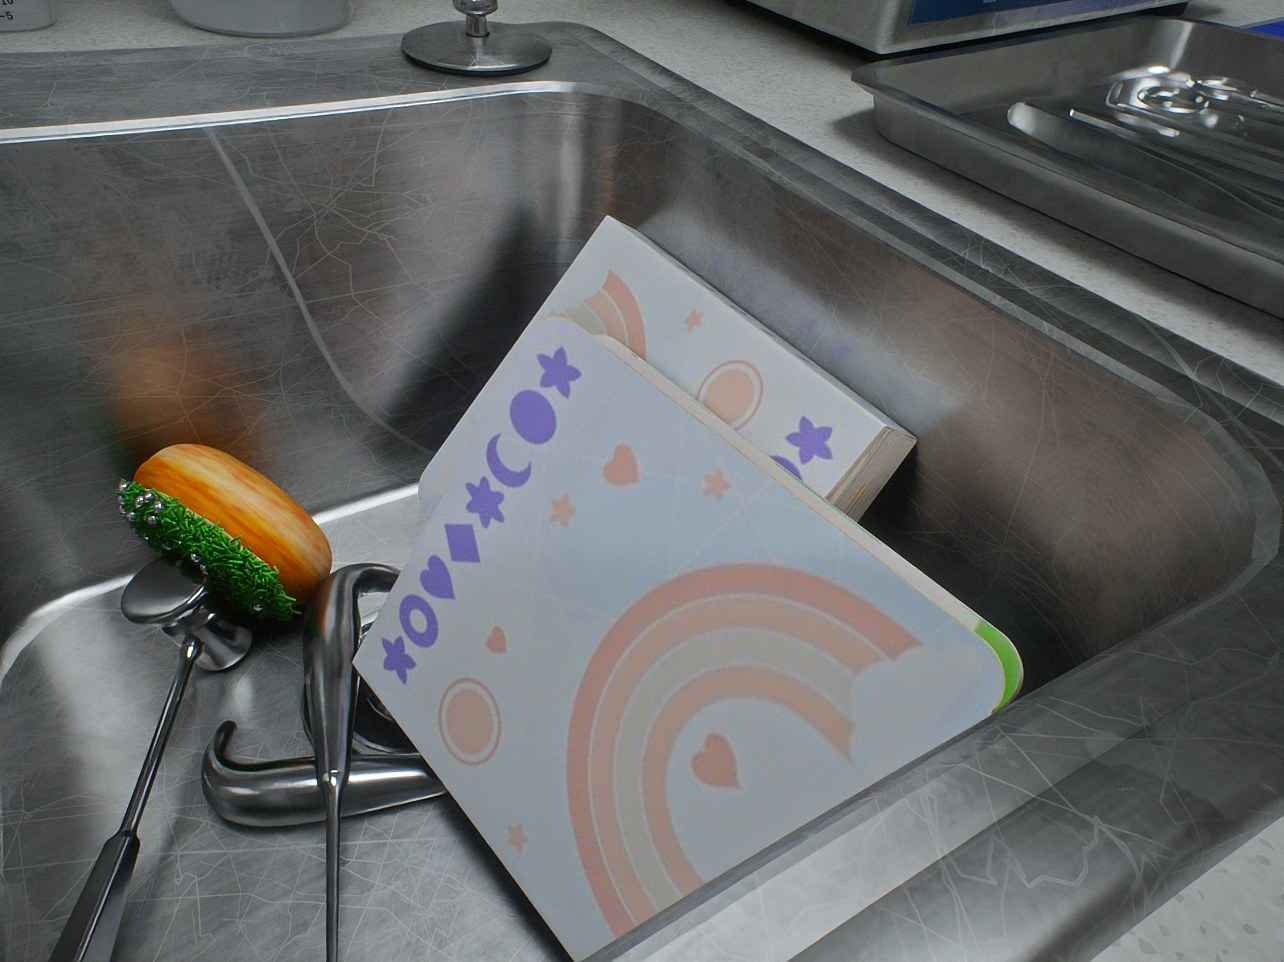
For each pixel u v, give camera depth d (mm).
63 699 361
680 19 491
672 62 430
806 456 295
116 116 325
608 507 277
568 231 427
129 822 304
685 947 116
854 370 313
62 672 371
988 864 126
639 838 266
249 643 374
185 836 321
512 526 299
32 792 332
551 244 431
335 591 363
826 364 325
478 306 432
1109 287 271
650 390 271
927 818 132
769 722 244
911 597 225
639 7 506
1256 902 129
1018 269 269
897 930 119
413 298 412
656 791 263
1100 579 247
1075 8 463
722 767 251
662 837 261
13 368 344
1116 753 142
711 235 367
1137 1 484
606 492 278
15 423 355
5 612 379
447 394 449
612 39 440
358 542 435
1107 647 242
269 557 343
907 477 304
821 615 237
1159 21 432
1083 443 245
